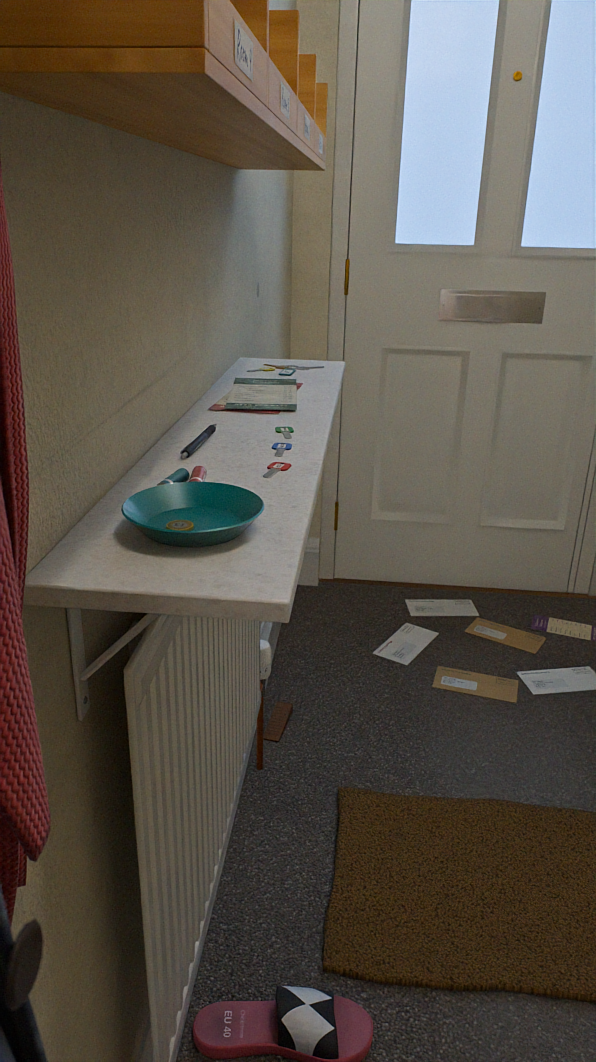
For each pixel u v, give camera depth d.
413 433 2.437
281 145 0.837
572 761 1.792
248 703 1.420
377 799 1.640
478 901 1.409
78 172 0.627
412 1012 1.220
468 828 1.576
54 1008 0.683
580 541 2.508
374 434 2.439
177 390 0.991
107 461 0.738
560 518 2.494
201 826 1.022
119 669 0.815
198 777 0.987
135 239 0.784
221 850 1.207
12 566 0.266
